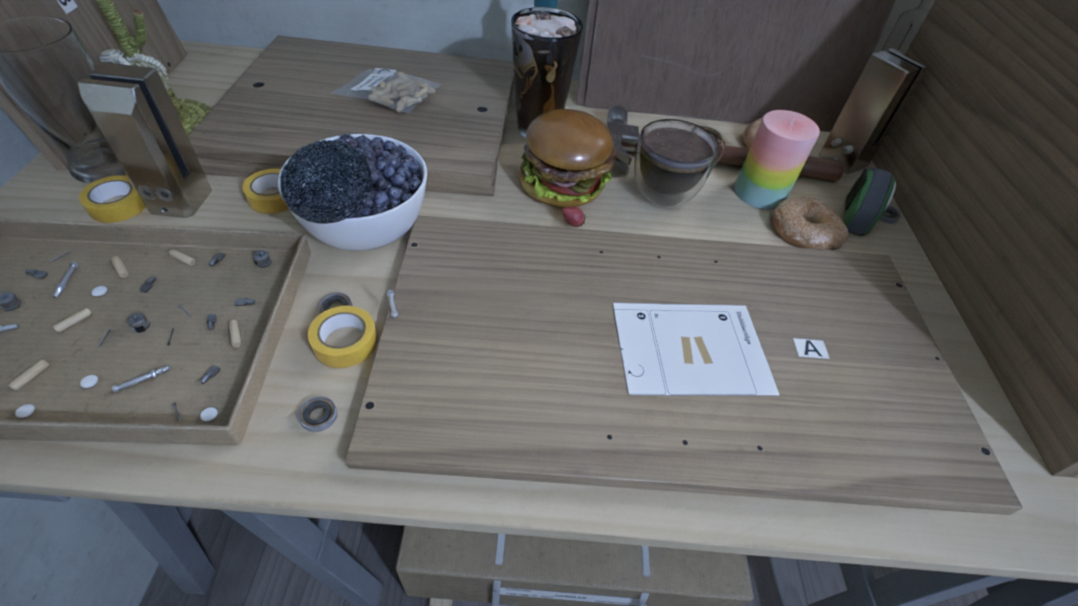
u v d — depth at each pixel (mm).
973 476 469
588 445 460
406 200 567
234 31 908
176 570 915
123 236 578
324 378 501
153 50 783
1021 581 836
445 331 526
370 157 572
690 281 594
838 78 802
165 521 789
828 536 442
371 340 513
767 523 445
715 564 958
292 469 445
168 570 918
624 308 560
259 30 905
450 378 492
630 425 475
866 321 576
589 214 679
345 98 748
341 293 558
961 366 567
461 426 463
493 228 625
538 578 922
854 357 543
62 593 839
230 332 514
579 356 519
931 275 654
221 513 1133
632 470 449
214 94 788
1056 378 496
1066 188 504
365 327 518
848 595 906
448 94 775
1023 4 569
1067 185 503
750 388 509
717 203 713
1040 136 535
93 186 615
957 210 632
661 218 684
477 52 911
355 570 959
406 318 532
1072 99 506
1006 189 569
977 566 436
